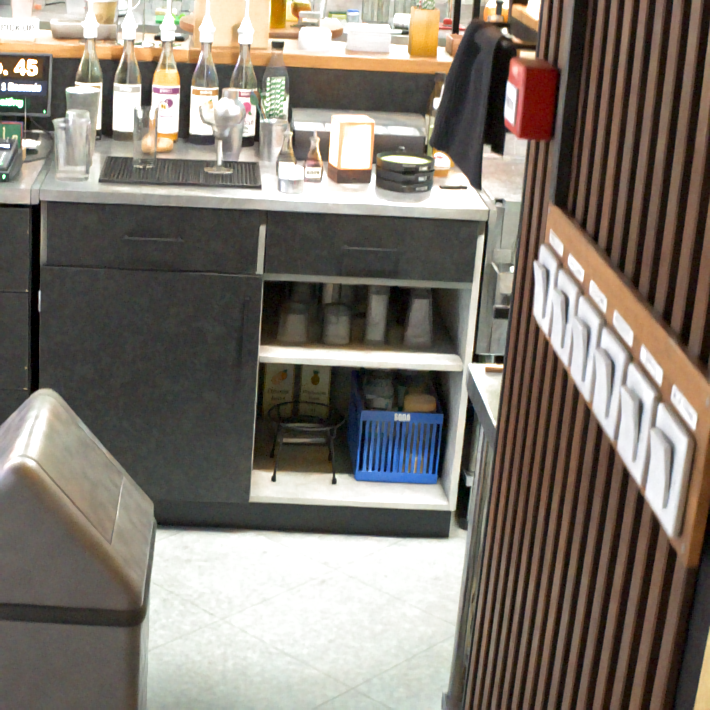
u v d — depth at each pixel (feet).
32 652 7.656
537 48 6.370
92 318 12.449
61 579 7.513
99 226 12.198
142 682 8.137
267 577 12.390
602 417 4.792
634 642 4.583
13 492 7.375
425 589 12.260
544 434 5.940
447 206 12.006
